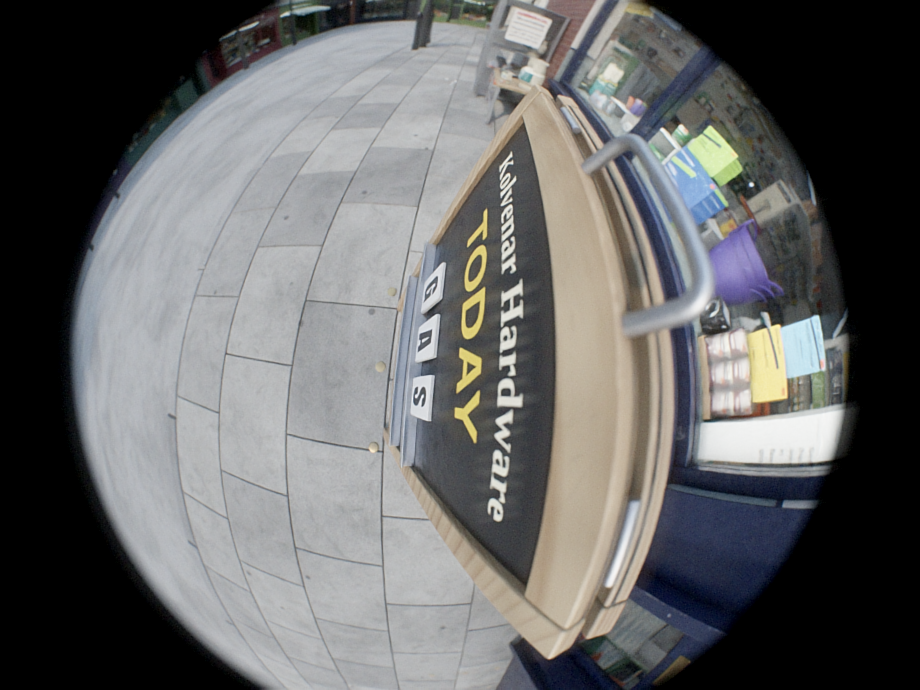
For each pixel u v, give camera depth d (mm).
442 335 369
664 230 622
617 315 97
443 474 284
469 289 294
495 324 222
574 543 86
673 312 71
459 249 359
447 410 304
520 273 194
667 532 371
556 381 130
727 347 427
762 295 340
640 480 93
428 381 373
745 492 200
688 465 446
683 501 367
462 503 223
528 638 73
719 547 178
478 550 165
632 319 91
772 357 258
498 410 195
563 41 679
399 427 595
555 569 89
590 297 113
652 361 103
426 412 361
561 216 137
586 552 78
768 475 148
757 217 1116
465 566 171
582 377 112
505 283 215
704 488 342
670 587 239
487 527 172
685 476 426
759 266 309
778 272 1486
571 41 596
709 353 503
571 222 128
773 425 206
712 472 335
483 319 247
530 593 95
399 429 594
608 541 76
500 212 242
